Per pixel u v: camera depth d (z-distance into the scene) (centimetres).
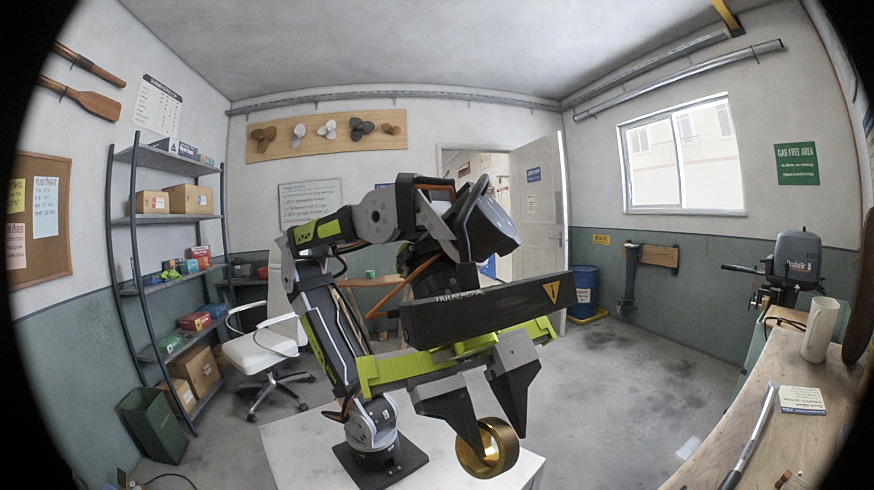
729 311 130.2
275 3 105.1
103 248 61.9
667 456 76.2
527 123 314.4
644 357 176.4
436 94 271.2
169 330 120.4
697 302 164.0
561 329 244.3
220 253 216.5
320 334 35.5
